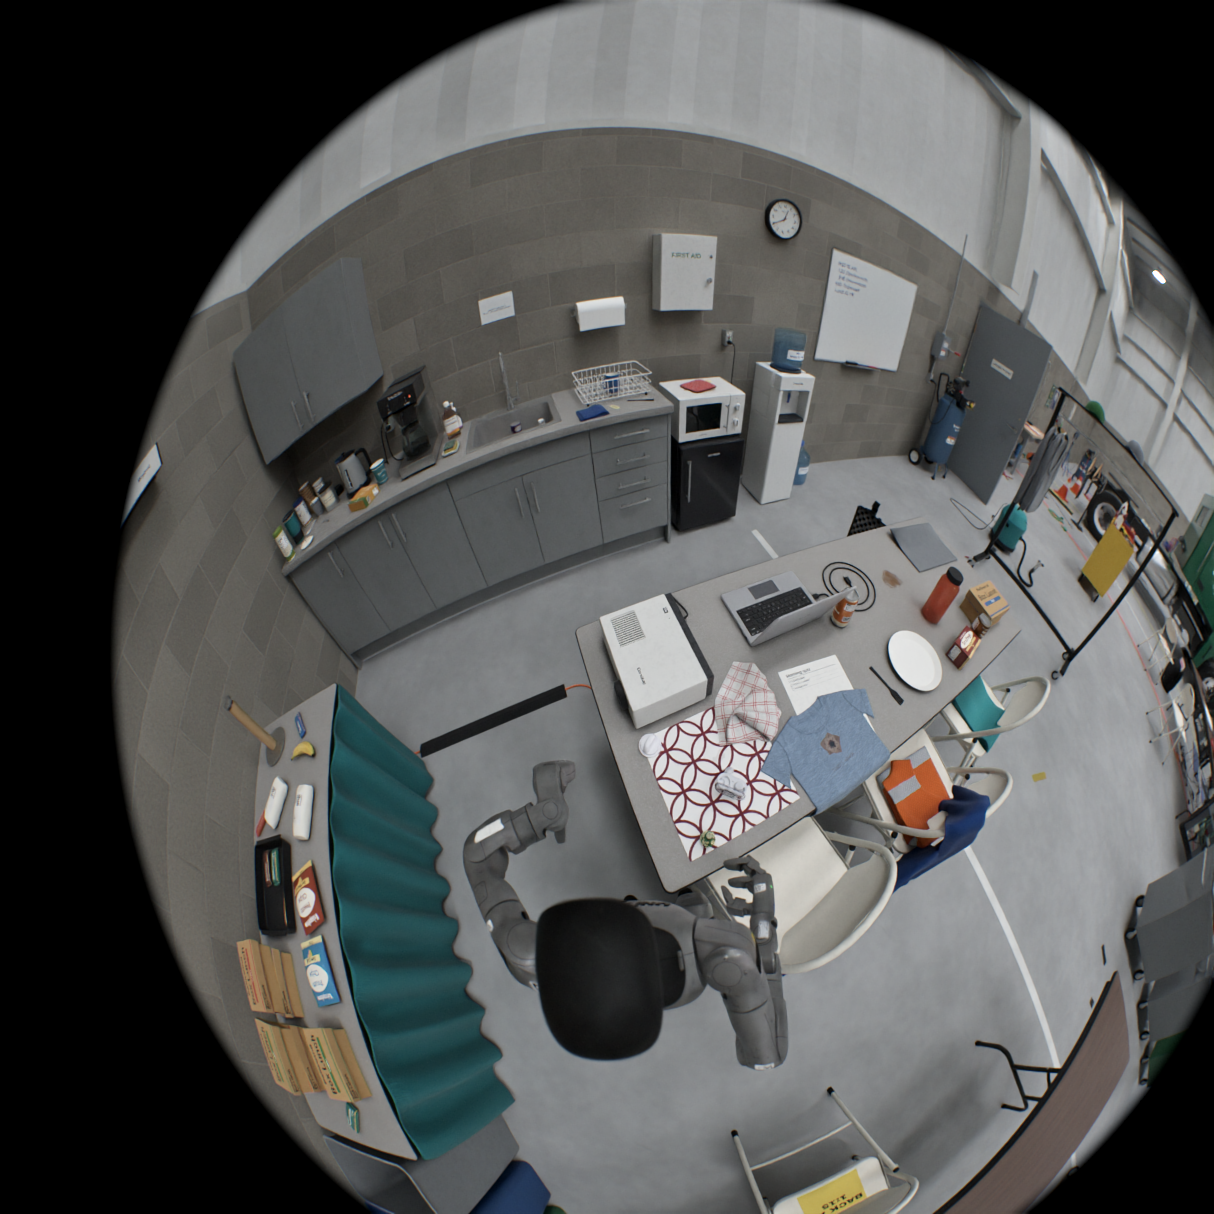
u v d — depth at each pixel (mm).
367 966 530
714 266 1550
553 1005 195
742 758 920
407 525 1445
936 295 2179
